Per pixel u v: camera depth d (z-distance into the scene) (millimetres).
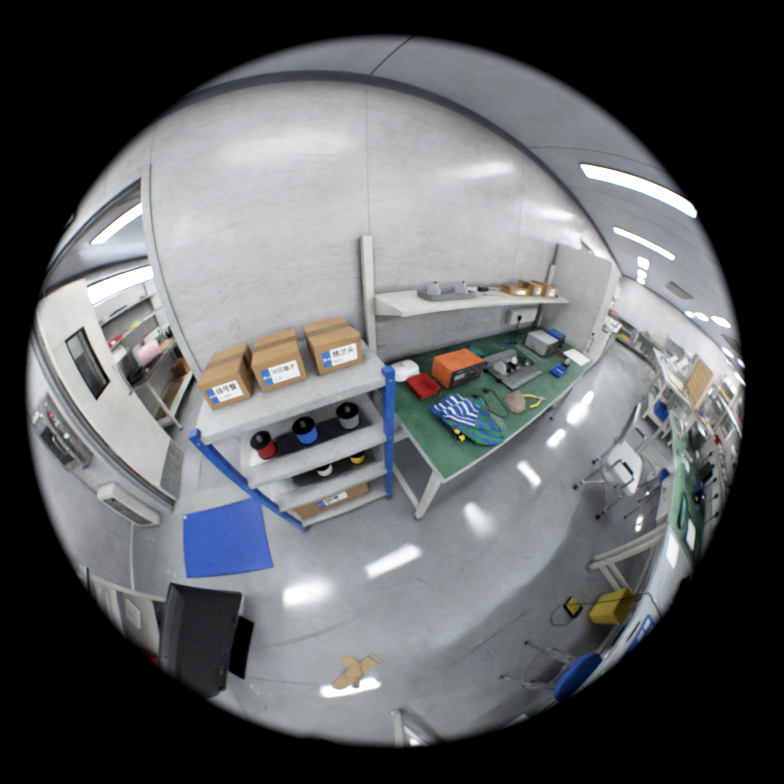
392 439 900
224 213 418
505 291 1088
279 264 657
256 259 599
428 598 833
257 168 358
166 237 332
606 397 2111
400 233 780
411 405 941
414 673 405
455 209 778
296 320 836
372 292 865
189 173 218
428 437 802
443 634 622
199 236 418
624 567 478
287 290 738
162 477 1067
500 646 459
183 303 528
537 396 966
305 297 793
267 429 894
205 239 440
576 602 488
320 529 1201
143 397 1617
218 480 1397
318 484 1009
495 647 464
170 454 1306
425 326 1190
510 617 617
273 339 668
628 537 665
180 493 1205
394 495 1414
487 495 1356
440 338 1307
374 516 1291
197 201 323
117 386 738
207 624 309
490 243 991
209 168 254
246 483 664
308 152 393
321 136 355
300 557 1029
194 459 1520
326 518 1179
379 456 1149
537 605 620
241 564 900
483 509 1274
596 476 1261
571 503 1147
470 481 1463
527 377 1079
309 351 787
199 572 736
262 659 360
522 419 848
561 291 1412
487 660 395
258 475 707
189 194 282
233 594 623
